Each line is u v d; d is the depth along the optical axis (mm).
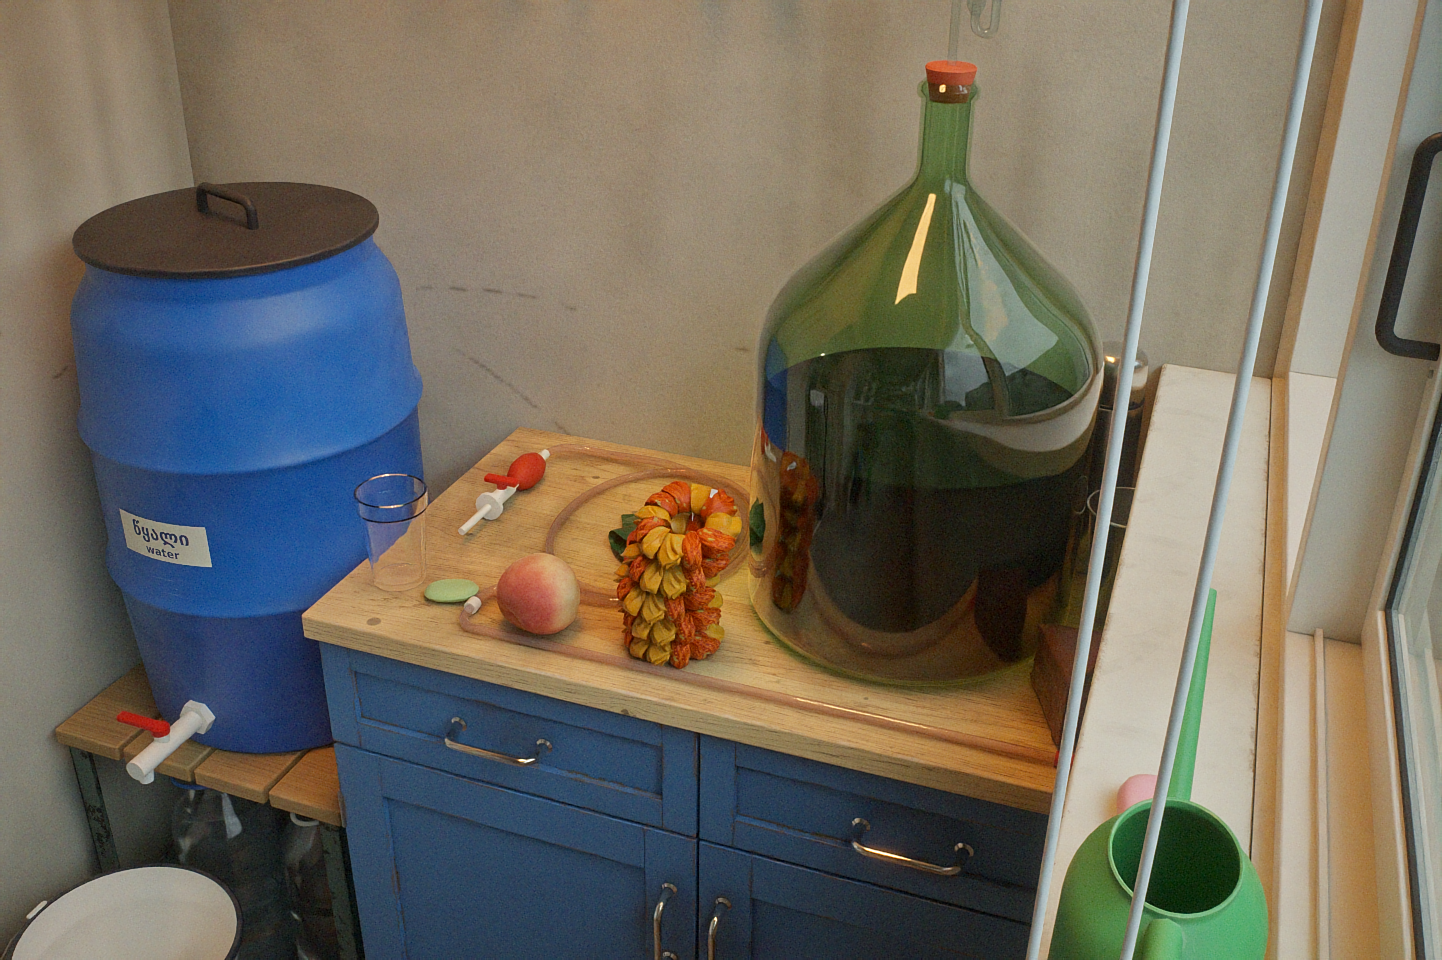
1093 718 939
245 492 1510
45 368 1650
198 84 1769
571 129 1618
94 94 1647
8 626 1661
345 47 1674
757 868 1371
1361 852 792
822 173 1536
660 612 1298
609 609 1437
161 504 1521
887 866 1312
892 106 1478
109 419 1503
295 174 1777
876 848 1318
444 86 1650
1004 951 1308
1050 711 1260
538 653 1365
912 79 1459
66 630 1755
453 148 1682
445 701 1432
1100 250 1467
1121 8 1358
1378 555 948
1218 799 866
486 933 1568
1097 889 634
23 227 1581
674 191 1606
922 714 1287
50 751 1761
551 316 1735
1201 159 1393
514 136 1647
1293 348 1408
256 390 1469
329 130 1731
